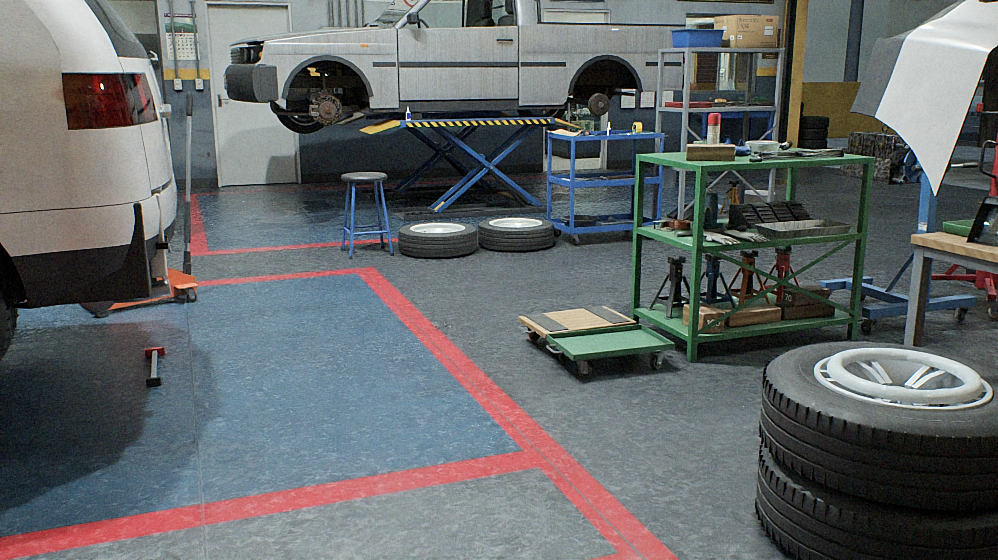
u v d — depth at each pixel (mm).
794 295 4234
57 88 2718
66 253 2872
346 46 7414
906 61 2370
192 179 10027
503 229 6435
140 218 2978
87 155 2802
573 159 6490
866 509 2201
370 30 7466
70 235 2856
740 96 12389
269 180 10442
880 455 2131
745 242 3987
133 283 3016
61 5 2773
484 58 7867
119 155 2879
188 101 4995
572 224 6609
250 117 10204
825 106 16966
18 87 2670
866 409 2184
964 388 2256
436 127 7824
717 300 4401
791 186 4659
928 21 2483
